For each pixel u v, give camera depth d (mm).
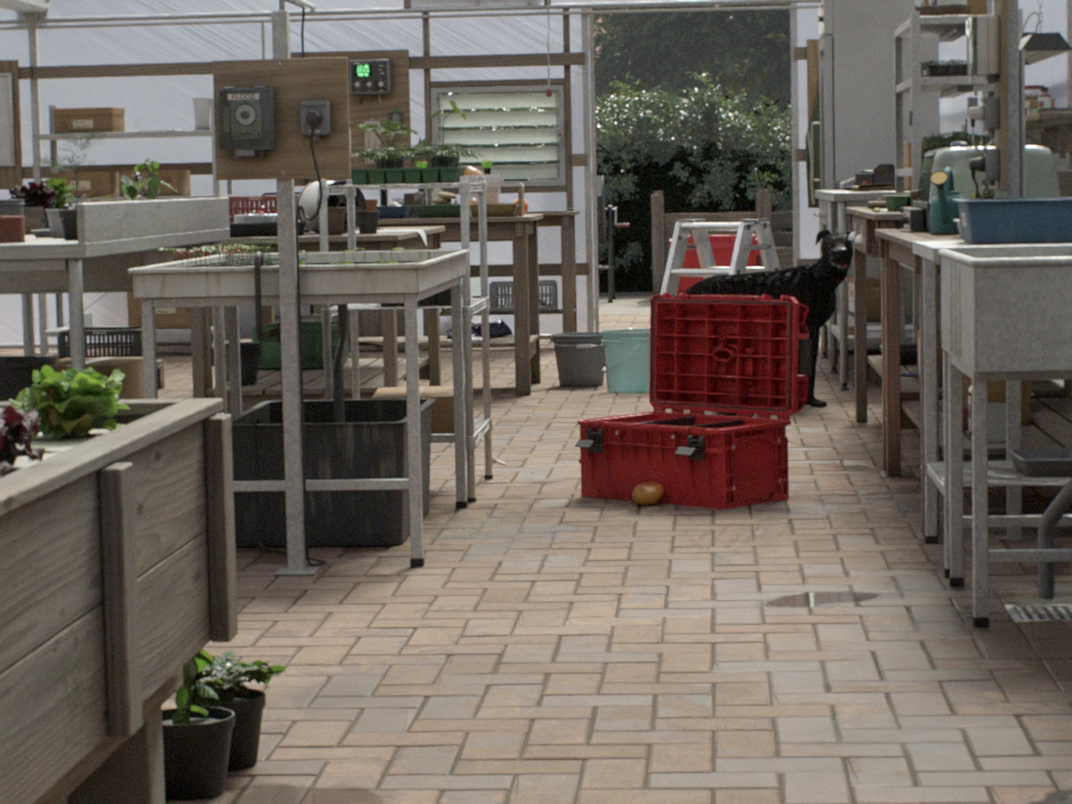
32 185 8039
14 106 15629
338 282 6595
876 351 14364
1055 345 5443
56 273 8089
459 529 7380
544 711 4817
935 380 6836
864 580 6292
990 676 5055
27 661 2866
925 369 6836
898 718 4687
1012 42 6806
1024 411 7541
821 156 14613
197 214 8035
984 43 6765
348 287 6594
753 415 10339
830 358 12866
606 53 28988
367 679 5169
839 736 4565
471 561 6750
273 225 9420
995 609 5829
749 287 10951
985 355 5454
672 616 5842
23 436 3346
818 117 15276
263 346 10388
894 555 6690
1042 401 8348
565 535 7203
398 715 4810
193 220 7972
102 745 3480
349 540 7061
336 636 5672
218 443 3872
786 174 22419
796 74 15353
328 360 7977
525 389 11904
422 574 6540
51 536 2978
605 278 22537
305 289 6602
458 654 5430
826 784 4192
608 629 5681
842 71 13951
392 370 9364
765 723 4672
